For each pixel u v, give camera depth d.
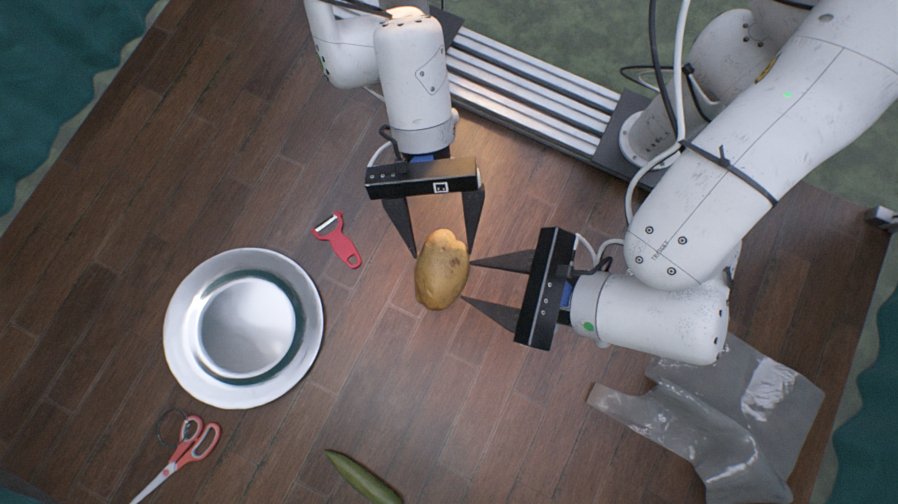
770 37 0.528
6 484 0.974
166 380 0.835
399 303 0.860
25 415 0.824
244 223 0.895
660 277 0.354
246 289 0.864
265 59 0.969
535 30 1.943
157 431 0.813
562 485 0.793
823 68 0.306
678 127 0.334
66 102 0.911
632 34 1.935
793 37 0.330
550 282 0.435
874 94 0.300
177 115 0.943
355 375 0.834
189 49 0.975
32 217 0.901
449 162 0.478
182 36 0.982
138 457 0.808
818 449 0.802
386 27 0.437
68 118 0.938
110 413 0.824
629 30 1.939
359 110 0.942
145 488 0.792
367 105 0.945
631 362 0.835
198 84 0.958
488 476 0.797
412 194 0.487
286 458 0.806
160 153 0.926
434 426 0.815
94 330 0.854
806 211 0.891
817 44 0.309
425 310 0.857
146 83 0.959
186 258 0.881
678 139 0.337
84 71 0.937
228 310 0.855
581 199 0.899
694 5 1.961
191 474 0.801
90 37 0.889
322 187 0.909
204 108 0.946
